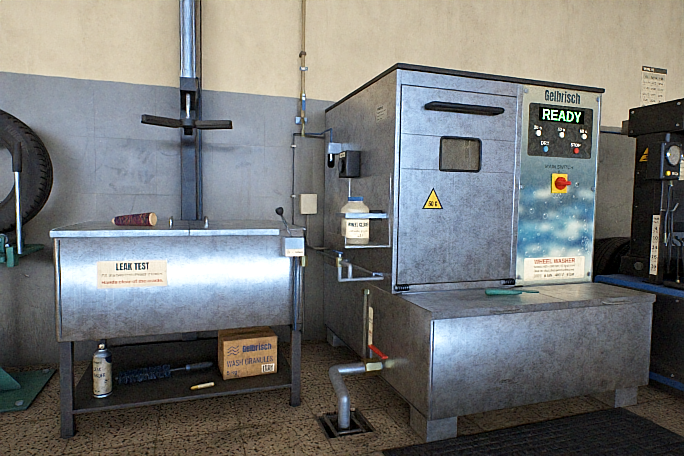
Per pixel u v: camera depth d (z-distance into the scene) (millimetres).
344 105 2377
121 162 2380
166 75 2423
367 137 2076
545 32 3215
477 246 1954
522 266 2045
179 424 1724
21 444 1570
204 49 2477
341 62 2737
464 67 3019
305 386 2093
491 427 1736
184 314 1712
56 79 2259
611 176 3511
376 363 1914
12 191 1885
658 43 3580
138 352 2234
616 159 3517
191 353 2231
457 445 1598
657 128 2293
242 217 2605
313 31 2668
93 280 1603
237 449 1558
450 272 1918
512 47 3133
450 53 2977
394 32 2837
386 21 2815
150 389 1805
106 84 2333
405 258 1843
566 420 1790
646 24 3525
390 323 1852
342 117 2409
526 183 2022
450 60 2980
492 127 1938
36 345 2308
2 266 2237
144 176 2421
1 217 1863
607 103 3448
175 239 1683
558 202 2088
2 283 2242
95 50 2306
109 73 2334
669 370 2024
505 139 1964
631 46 3489
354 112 2235
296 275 1812
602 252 3327
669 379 2031
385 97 1884
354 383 2135
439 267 1898
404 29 2858
